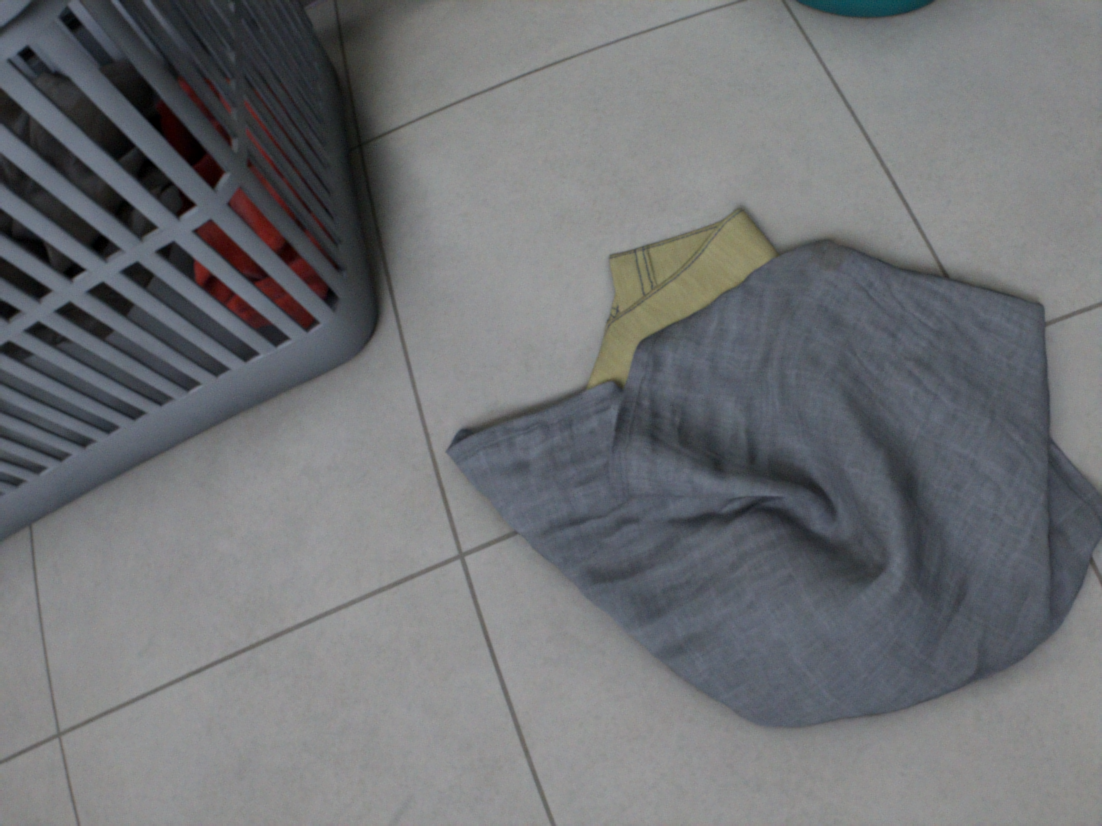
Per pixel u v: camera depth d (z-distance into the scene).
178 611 0.424
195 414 0.425
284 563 0.430
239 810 0.397
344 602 0.424
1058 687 0.410
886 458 0.398
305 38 0.444
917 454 0.417
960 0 0.517
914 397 0.420
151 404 0.396
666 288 0.458
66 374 0.459
